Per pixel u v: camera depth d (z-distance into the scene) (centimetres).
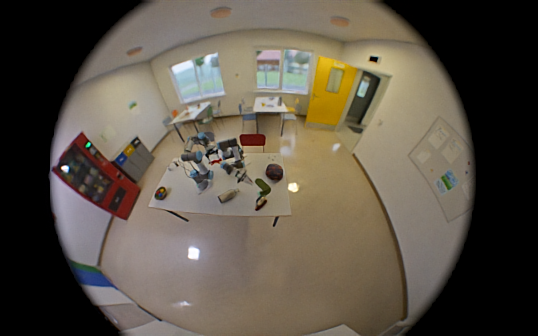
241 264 121.3
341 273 104.0
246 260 124.7
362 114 340.9
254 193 104.0
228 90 299.8
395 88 90.6
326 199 176.0
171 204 95.4
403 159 109.4
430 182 62.2
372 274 91.7
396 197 123.5
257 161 129.4
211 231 147.5
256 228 151.7
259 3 56.5
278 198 100.4
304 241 137.8
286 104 342.6
